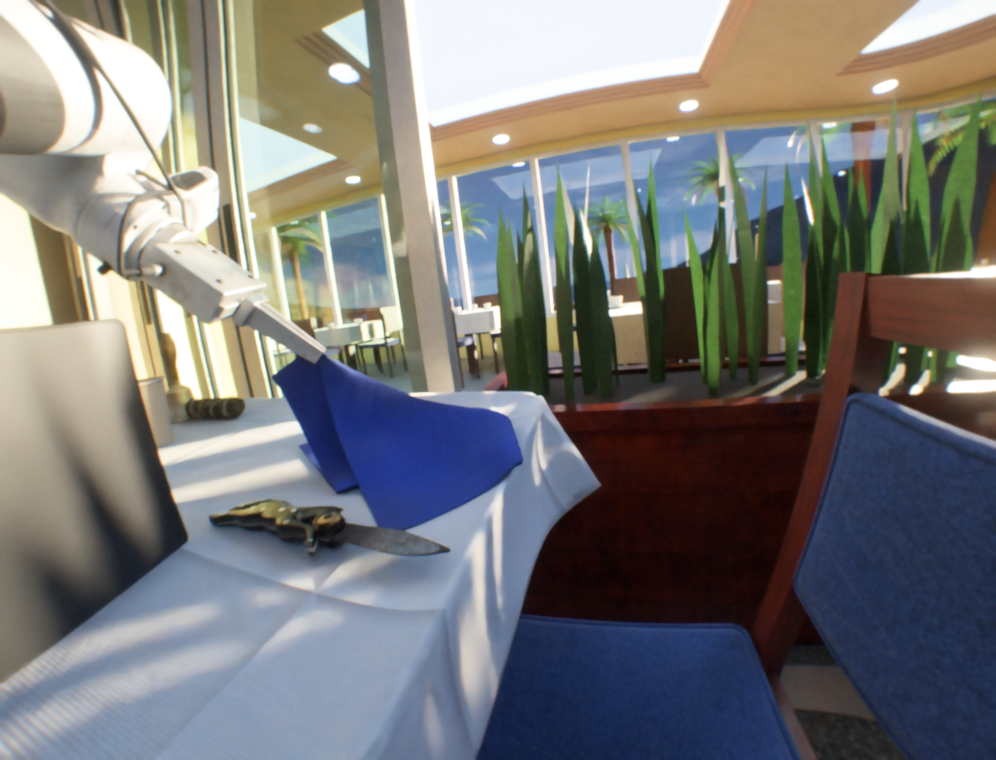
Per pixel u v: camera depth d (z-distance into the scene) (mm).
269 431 458
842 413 259
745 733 244
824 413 285
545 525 377
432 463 302
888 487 197
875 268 677
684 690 297
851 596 211
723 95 3383
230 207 699
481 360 5173
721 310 694
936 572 156
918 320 189
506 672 355
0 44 147
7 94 151
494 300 4980
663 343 866
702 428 645
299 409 338
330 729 98
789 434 608
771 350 1427
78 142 199
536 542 350
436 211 598
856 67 2702
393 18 521
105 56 194
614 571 772
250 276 335
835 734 501
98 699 108
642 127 4234
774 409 599
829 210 649
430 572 176
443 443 322
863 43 2333
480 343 5192
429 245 587
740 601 697
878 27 2171
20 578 124
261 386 770
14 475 127
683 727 262
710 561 702
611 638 379
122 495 177
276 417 524
